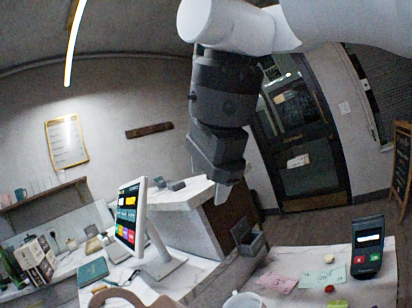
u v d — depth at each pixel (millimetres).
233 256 434
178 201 402
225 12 114
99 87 1381
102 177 1263
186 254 501
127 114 1548
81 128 1209
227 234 440
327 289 252
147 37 1582
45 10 487
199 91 183
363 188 1375
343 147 1461
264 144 2117
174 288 339
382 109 1068
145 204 362
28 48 676
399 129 916
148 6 1119
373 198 1292
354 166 1414
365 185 1353
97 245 803
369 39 62
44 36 719
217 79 165
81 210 1064
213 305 342
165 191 665
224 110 186
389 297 114
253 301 315
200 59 172
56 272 509
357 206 1411
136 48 1689
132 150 1510
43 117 962
